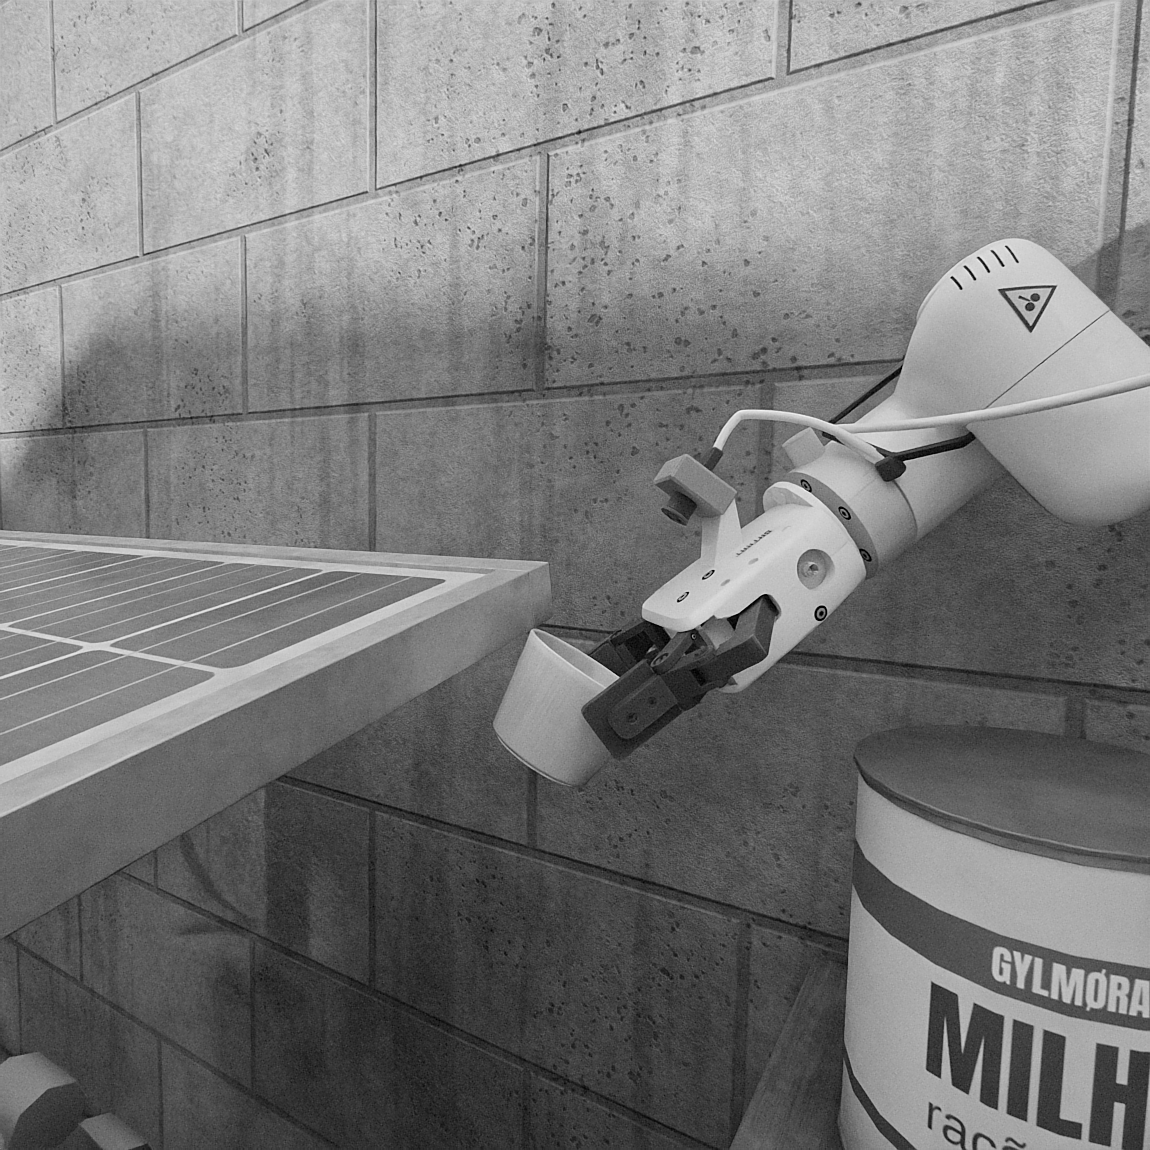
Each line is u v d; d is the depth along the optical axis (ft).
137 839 0.772
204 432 2.931
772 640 1.182
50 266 3.448
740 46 1.786
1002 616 1.575
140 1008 3.417
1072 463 1.063
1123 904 0.895
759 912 1.885
